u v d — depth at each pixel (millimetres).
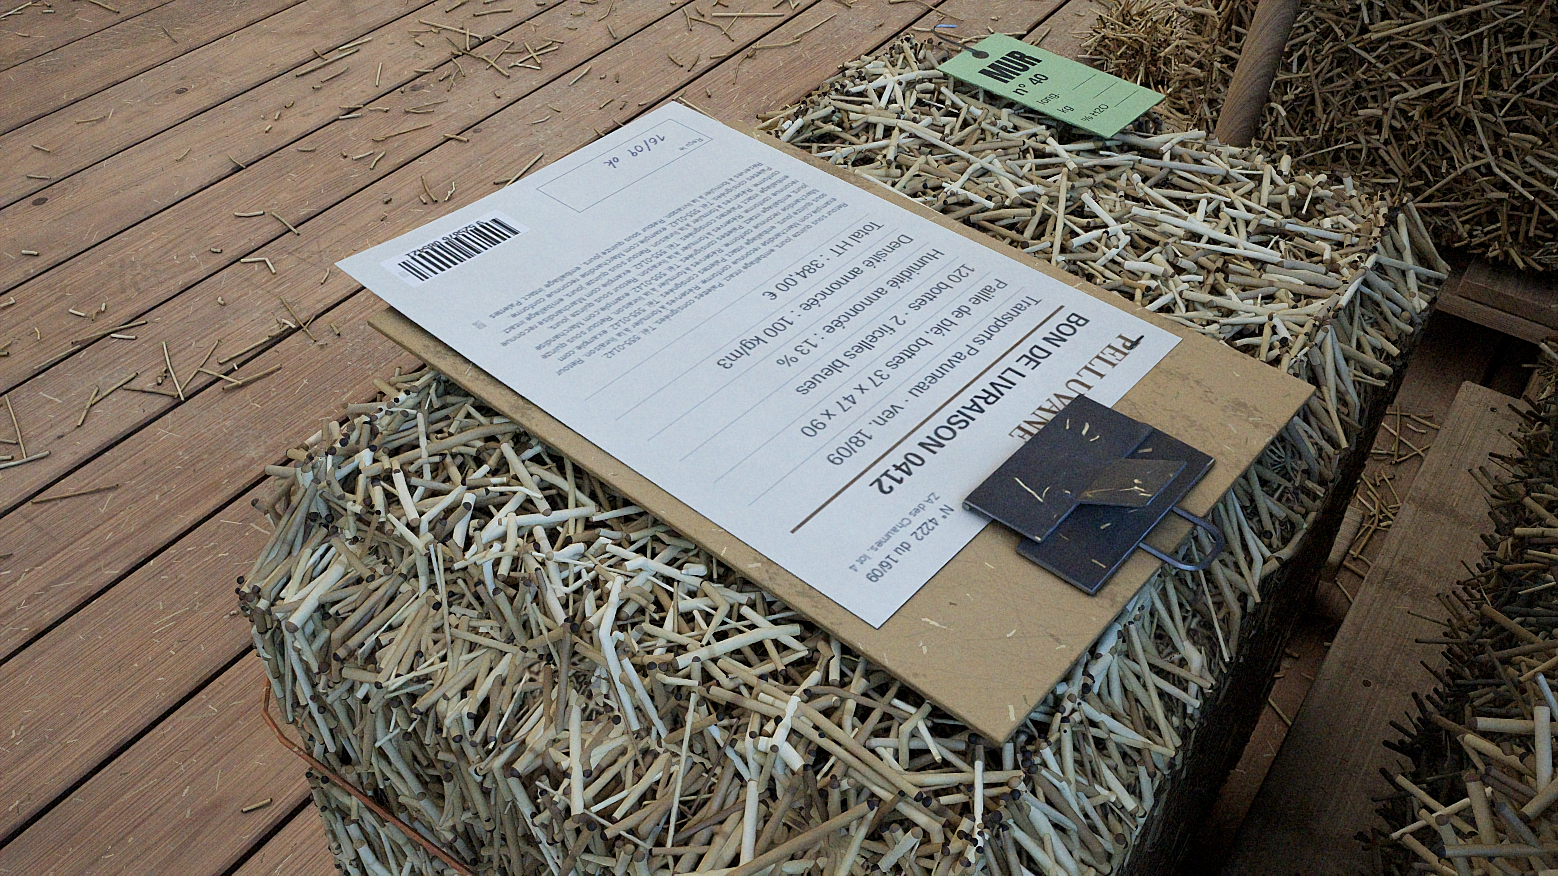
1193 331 580
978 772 426
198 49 1819
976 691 437
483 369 547
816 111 740
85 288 1425
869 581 470
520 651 487
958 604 464
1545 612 529
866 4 1969
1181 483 506
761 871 431
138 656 1073
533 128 1687
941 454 518
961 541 485
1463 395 1129
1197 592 514
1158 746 463
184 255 1472
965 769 433
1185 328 581
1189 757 542
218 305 1408
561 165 664
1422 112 1206
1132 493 481
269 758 1007
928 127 737
